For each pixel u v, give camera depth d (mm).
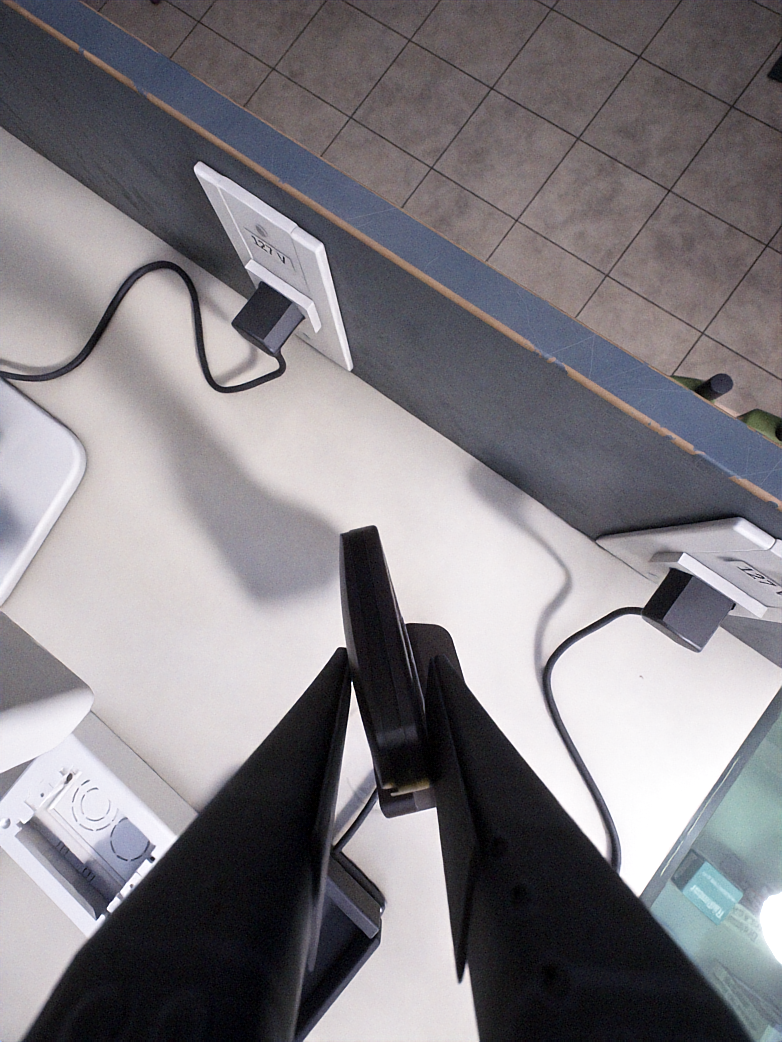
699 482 161
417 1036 270
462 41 1379
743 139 1286
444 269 161
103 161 272
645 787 275
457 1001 270
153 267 331
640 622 286
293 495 310
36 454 313
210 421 320
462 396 228
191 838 52
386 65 1388
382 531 303
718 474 150
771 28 1315
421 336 200
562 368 155
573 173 1310
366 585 97
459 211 1322
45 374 322
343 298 219
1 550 307
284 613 302
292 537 307
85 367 331
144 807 270
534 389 178
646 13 1347
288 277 226
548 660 280
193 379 324
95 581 313
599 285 1269
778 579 174
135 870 288
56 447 312
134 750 299
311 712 79
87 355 329
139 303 333
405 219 164
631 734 279
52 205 347
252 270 235
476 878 56
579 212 1296
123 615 309
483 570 296
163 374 326
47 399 330
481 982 51
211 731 296
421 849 280
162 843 266
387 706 83
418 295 173
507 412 211
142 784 281
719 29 1326
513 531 297
